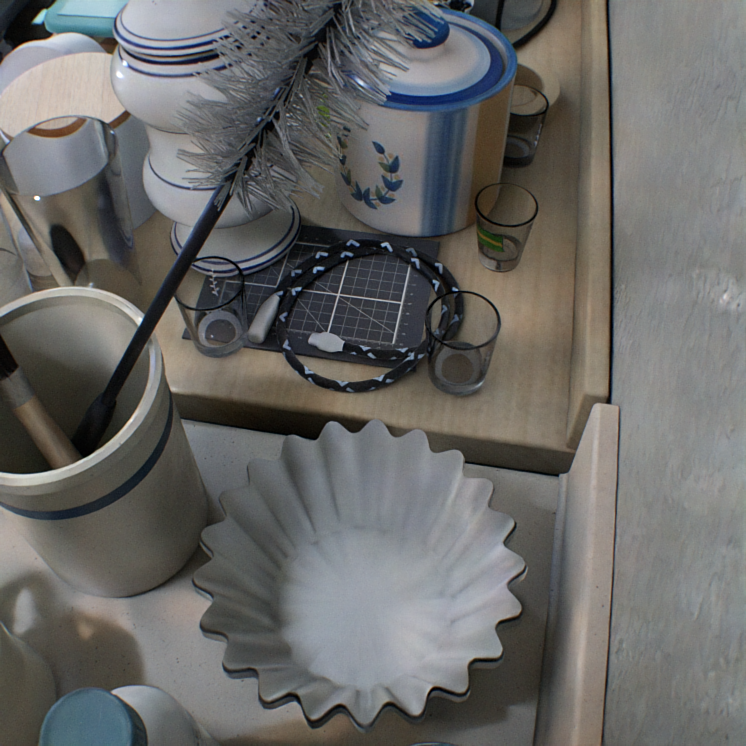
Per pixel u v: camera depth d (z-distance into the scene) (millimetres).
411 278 668
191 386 615
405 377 618
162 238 703
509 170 746
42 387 497
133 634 504
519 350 630
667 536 335
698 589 279
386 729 471
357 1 292
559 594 511
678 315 371
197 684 487
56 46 700
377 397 608
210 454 578
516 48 861
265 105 328
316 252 685
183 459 479
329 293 660
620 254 564
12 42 2513
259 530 491
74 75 657
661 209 438
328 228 701
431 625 488
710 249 327
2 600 516
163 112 530
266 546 497
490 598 447
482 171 655
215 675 490
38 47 695
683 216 383
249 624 462
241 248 660
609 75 735
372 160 637
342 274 671
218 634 447
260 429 636
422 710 397
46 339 472
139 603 516
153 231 708
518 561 445
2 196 741
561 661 456
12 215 725
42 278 650
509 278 671
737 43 311
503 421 595
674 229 400
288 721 474
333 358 624
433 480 492
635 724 329
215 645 501
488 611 451
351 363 625
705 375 313
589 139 675
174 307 659
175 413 464
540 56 853
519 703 478
